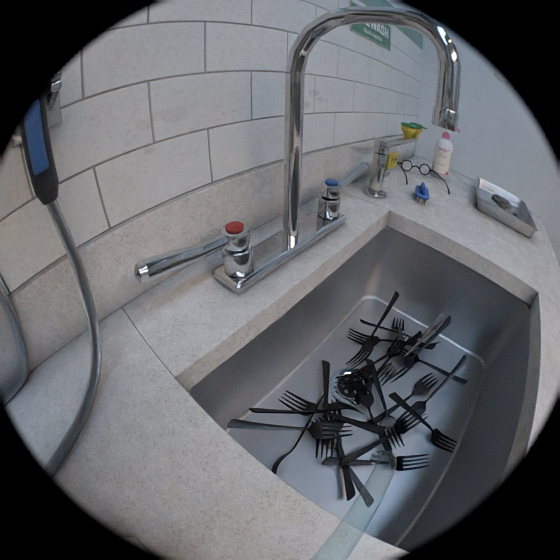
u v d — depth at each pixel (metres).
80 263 0.195
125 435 0.190
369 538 0.125
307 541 0.129
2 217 0.148
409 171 0.754
